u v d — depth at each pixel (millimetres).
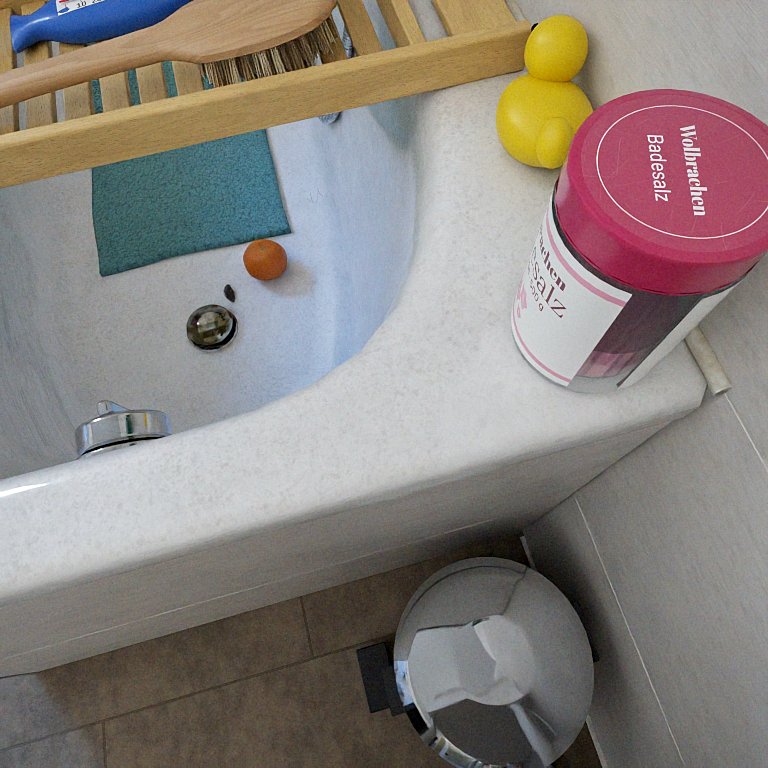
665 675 496
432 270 360
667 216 211
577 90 361
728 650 389
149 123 378
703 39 274
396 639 570
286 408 326
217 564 400
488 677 534
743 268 213
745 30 249
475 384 327
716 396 332
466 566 590
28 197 865
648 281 218
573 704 533
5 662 590
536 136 347
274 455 313
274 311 829
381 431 317
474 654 543
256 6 380
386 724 763
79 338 813
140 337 818
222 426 324
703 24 271
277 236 882
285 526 324
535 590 573
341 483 307
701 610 410
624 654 578
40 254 841
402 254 466
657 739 550
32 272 810
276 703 776
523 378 327
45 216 879
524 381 327
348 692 779
